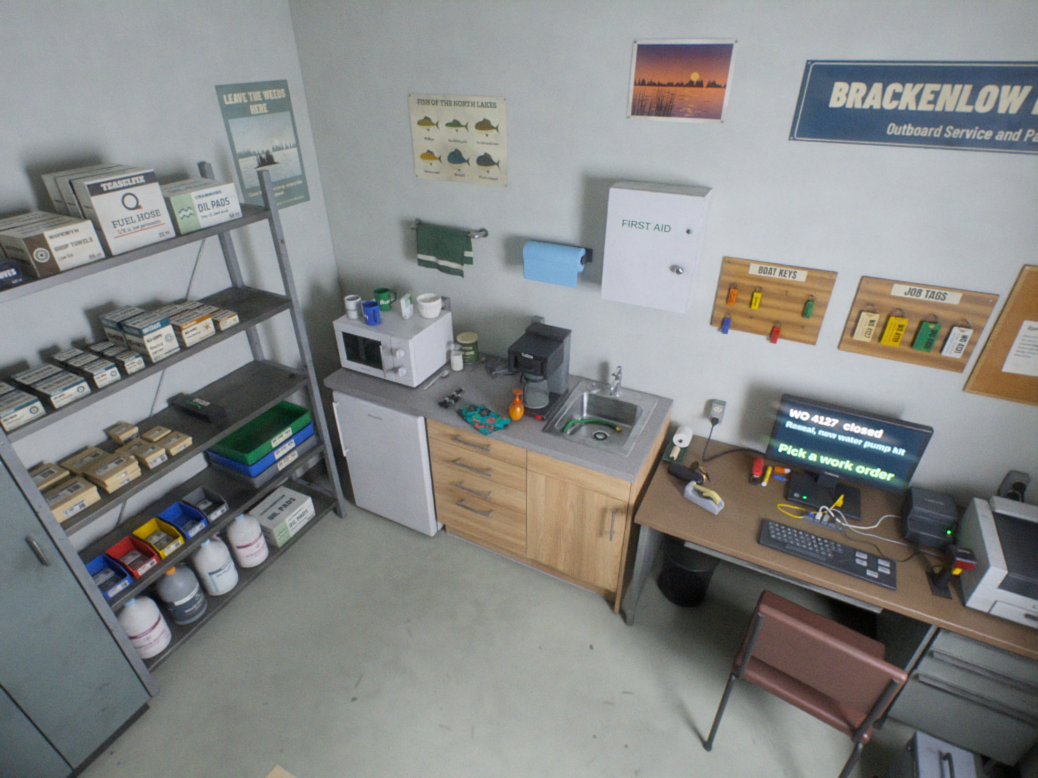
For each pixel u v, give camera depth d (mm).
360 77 2603
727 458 2513
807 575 1970
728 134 2022
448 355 2924
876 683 1598
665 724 2261
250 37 2470
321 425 2894
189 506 2453
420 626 2648
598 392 2684
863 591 1909
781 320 2231
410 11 2347
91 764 2158
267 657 2523
